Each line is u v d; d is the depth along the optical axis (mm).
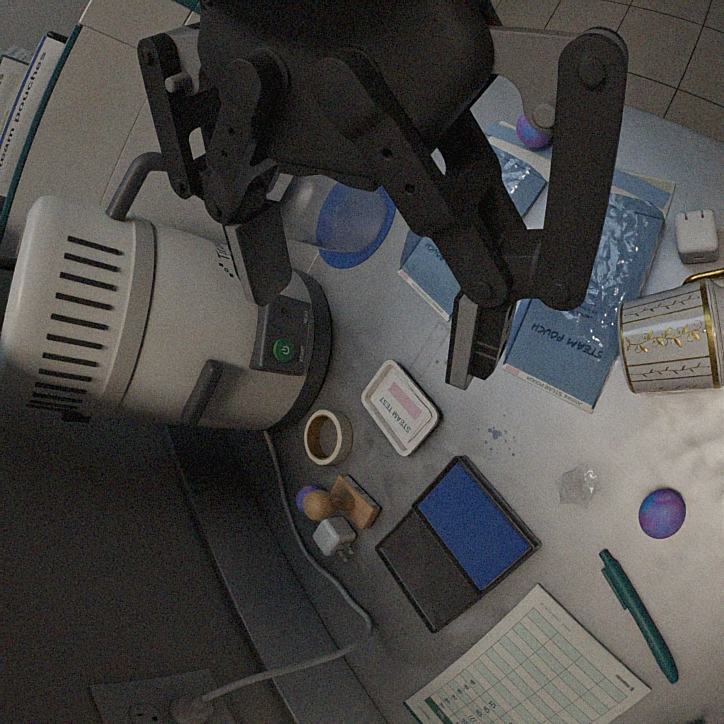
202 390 430
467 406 402
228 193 140
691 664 192
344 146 105
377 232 535
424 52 79
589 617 271
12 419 478
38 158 465
